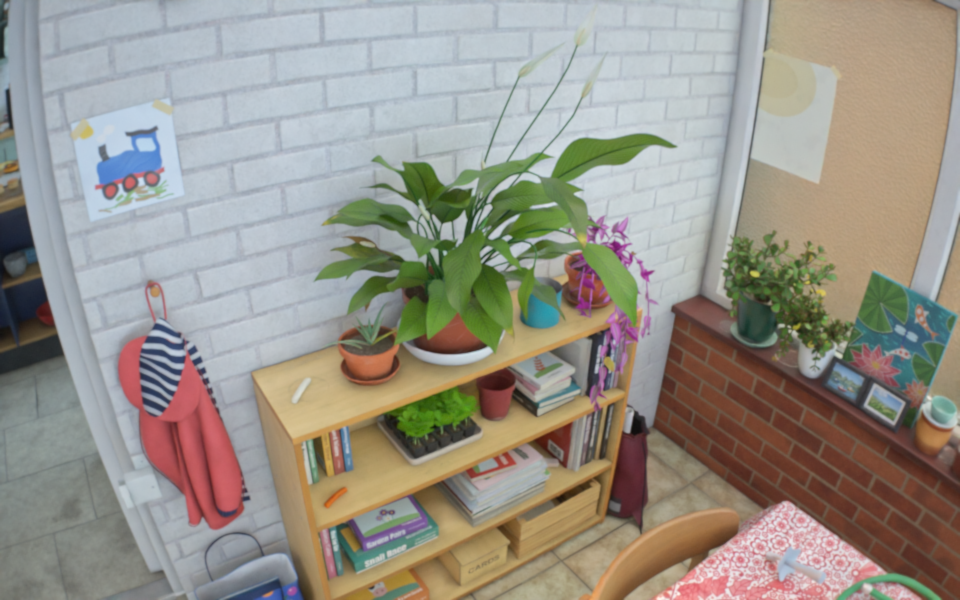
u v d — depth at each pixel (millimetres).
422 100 1551
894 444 1824
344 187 1532
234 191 1380
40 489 2289
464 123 1647
